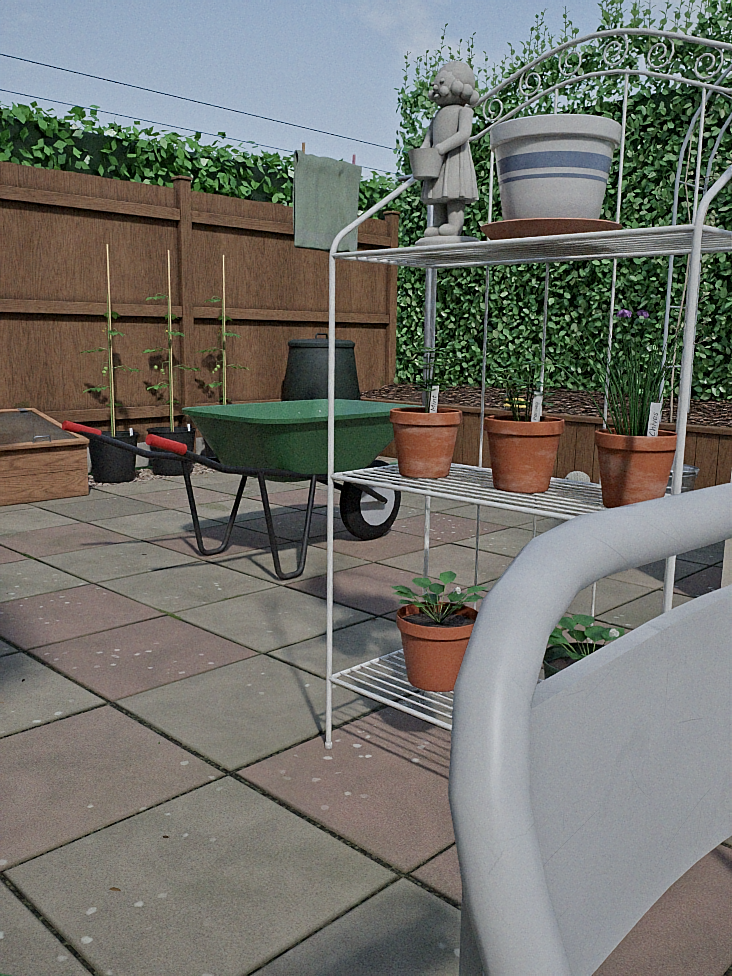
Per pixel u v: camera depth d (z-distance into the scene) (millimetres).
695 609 345
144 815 1539
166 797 1602
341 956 1197
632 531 286
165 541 3570
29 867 1384
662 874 354
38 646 2364
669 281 4717
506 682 231
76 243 5022
